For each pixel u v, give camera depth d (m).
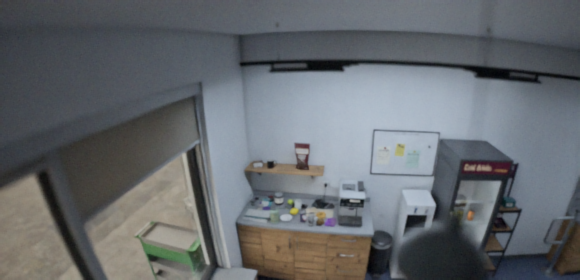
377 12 1.277
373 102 2.688
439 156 2.628
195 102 2.092
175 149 1.871
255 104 2.976
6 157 0.690
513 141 2.447
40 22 0.694
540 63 2.110
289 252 2.837
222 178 2.517
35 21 0.663
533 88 2.212
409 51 2.433
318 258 2.783
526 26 1.150
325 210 2.956
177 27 1.545
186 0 0.834
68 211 0.985
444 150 2.487
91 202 1.136
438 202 2.561
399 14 1.300
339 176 3.052
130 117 1.343
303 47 2.653
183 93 1.850
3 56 0.639
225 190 2.590
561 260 2.464
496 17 1.038
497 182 2.171
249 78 2.887
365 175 2.979
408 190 2.856
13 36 0.662
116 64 1.186
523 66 2.174
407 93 2.576
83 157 1.092
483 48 2.234
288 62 1.846
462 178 2.135
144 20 1.107
